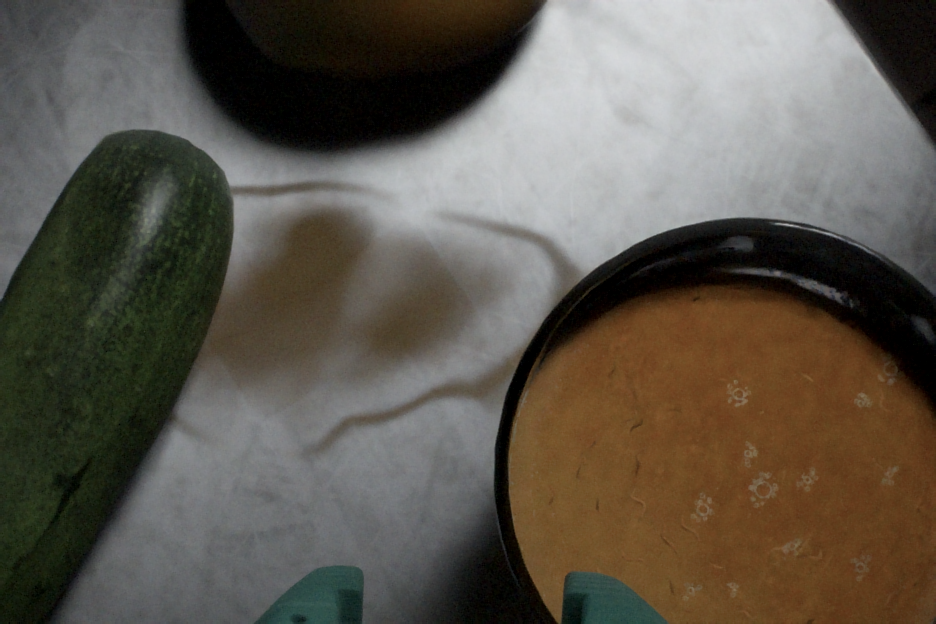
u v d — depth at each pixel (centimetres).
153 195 39.6
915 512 32.1
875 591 31.8
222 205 40.6
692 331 32.6
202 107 43.7
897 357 32.5
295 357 42.7
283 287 43.0
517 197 43.4
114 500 40.2
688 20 44.1
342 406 42.6
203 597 41.9
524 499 32.2
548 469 32.2
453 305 42.9
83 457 38.8
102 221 39.4
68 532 39.1
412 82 43.8
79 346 38.7
